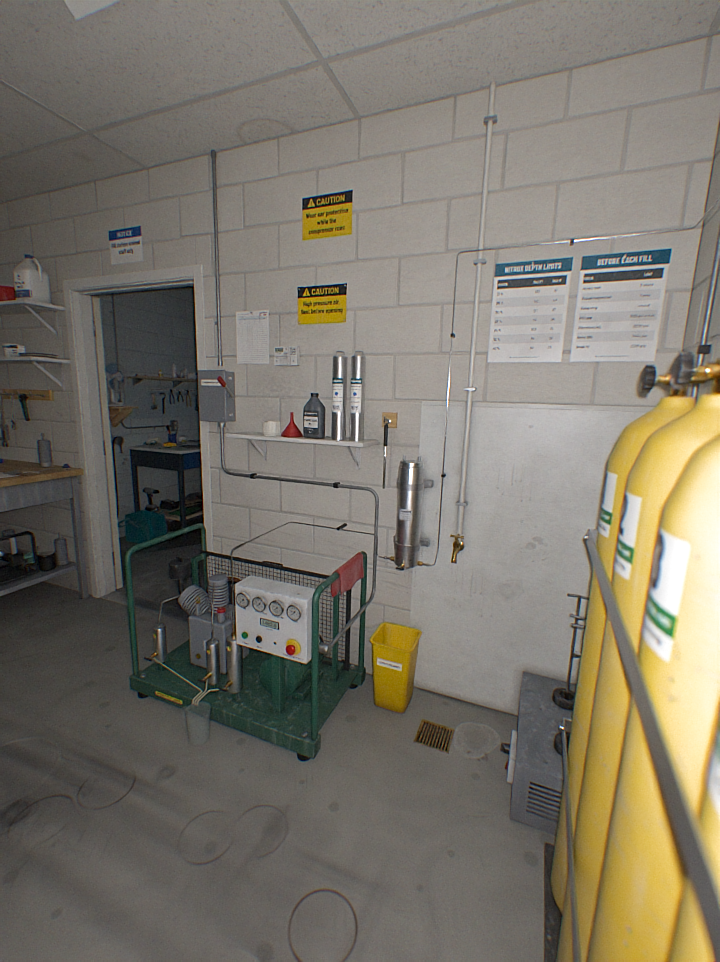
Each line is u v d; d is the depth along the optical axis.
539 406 1.771
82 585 3.023
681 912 0.390
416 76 1.611
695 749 0.504
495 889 1.305
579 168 1.591
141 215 2.394
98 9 1.251
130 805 1.539
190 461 4.237
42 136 2.057
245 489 2.426
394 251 1.896
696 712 0.500
